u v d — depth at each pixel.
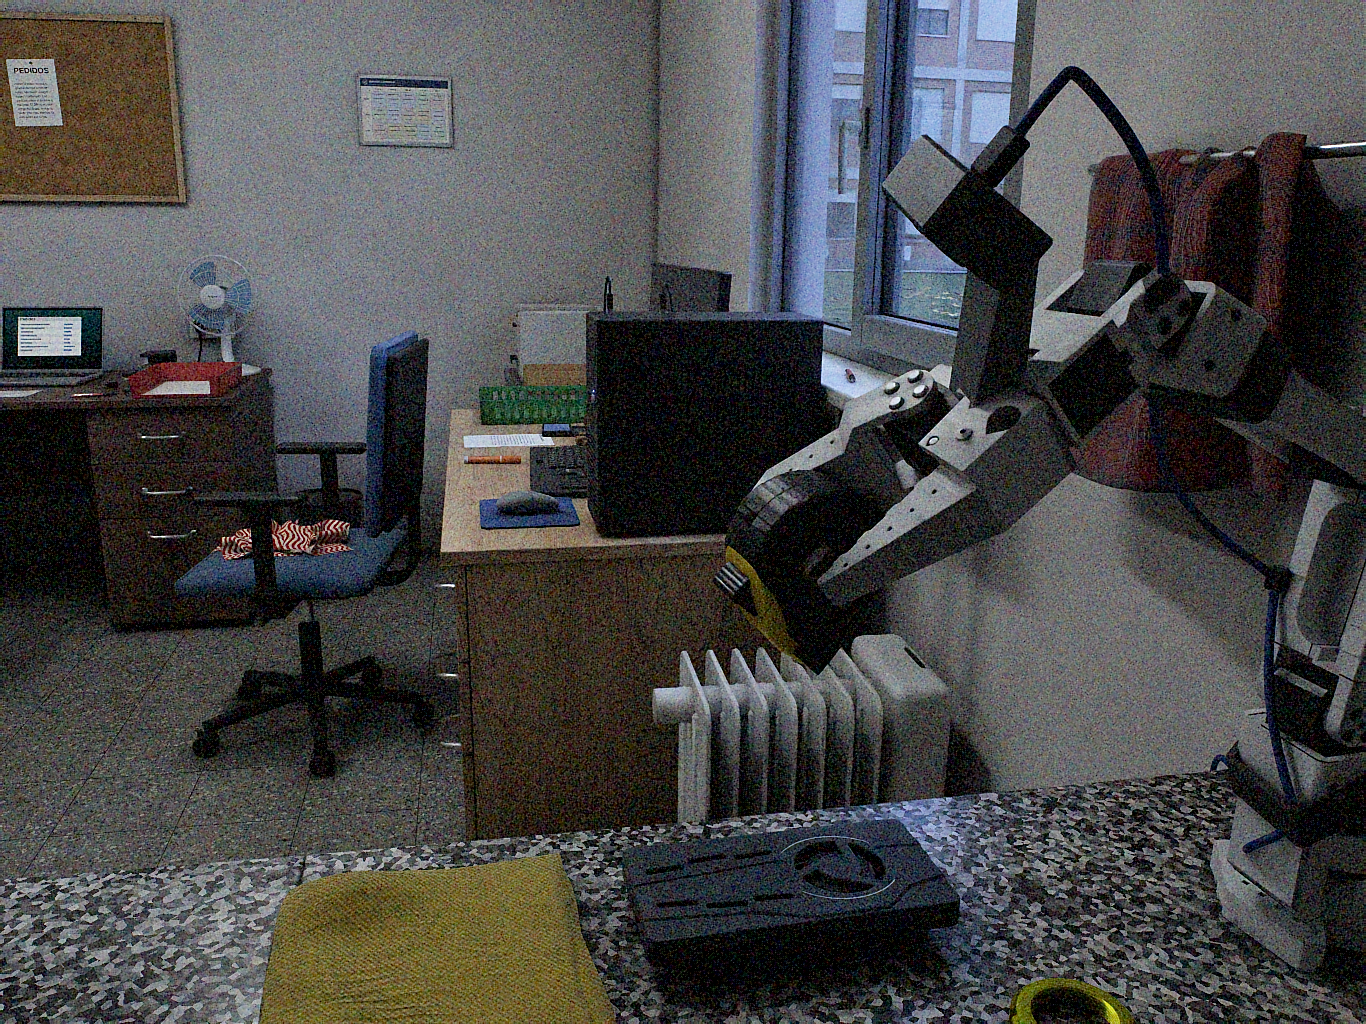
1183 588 1.097
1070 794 0.659
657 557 1.799
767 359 1.777
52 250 3.665
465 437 2.639
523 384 3.535
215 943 0.507
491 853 0.587
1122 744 1.212
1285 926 0.507
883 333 1.938
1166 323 0.391
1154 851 0.598
